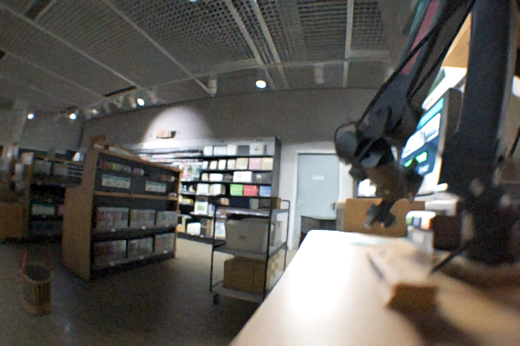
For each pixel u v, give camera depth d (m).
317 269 0.228
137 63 3.908
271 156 4.490
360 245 0.374
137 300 1.613
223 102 5.327
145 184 2.672
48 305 1.089
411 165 0.373
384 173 0.315
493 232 0.146
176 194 3.228
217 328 1.392
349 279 0.192
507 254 0.140
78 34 2.774
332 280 0.191
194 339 1.219
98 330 1.077
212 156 4.931
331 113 4.443
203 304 1.754
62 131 6.915
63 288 1.460
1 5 1.764
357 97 4.296
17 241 2.153
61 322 1.026
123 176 2.339
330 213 4.317
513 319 0.079
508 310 0.089
